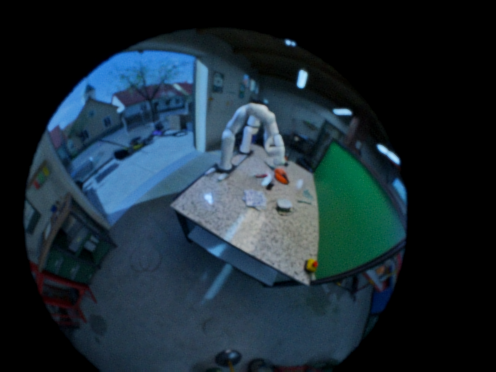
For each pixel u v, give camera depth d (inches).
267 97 107.69
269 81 79.59
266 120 19.04
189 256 48.94
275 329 30.52
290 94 81.74
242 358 22.74
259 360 20.35
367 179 9.01
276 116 128.58
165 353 21.96
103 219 46.22
